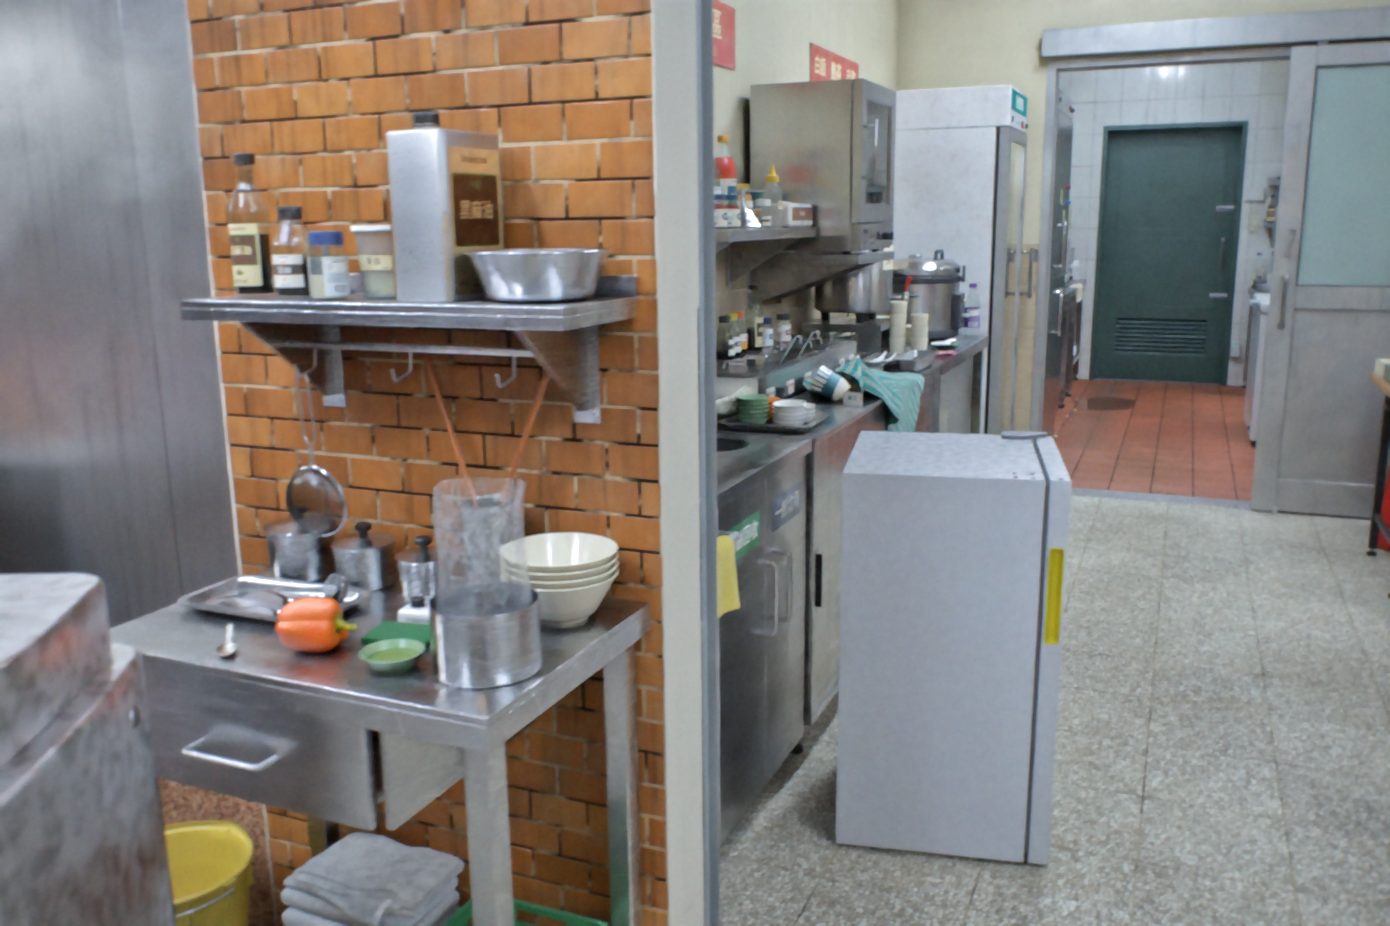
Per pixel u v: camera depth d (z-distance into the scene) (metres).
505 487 1.700
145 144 1.957
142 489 2.127
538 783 1.888
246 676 1.474
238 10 1.824
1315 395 5.144
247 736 1.510
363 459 1.901
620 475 1.712
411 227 1.558
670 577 1.741
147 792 1.321
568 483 1.751
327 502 1.753
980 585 2.321
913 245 5.138
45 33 2.000
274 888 2.200
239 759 1.525
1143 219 9.383
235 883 1.969
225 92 1.866
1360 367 5.053
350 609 1.711
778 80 4.063
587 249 1.638
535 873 1.930
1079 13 5.254
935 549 2.326
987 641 2.341
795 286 3.870
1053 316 5.962
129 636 1.607
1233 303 9.134
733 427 2.853
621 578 1.746
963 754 2.403
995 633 2.334
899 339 4.188
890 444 2.619
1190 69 8.932
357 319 1.575
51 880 1.061
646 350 1.653
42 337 2.155
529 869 1.933
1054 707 2.339
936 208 5.065
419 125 1.540
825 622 2.967
